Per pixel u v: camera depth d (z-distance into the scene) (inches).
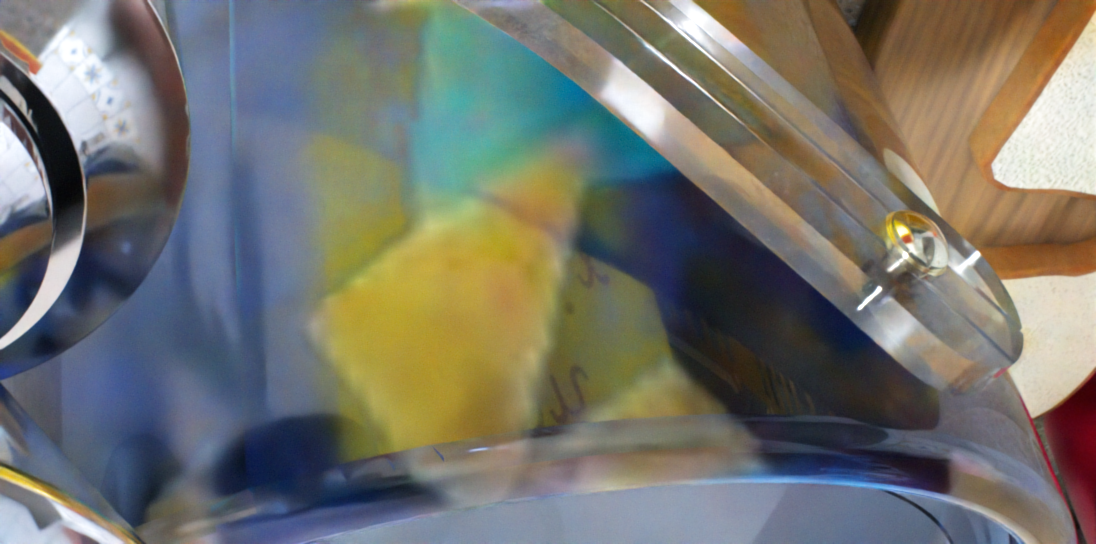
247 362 5.89
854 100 8.18
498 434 5.49
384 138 6.56
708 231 6.41
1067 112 14.98
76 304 4.78
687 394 5.72
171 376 6.00
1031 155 15.51
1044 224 17.58
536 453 5.47
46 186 4.13
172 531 5.53
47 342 4.93
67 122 4.13
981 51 14.68
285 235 6.28
